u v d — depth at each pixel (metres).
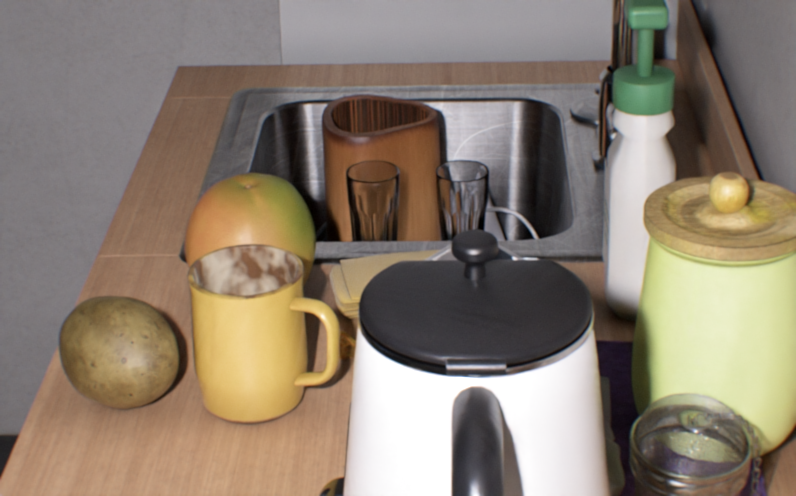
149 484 1.129
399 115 1.674
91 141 2.608
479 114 1.740
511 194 1.764
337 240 1.637
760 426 1.092
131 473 1.141
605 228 1.323
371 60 1.871
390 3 1.846
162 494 1.118
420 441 0.818
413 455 0.822
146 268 1.415
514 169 1.755
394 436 0.826
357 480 0.859
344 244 1.440
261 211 1.293
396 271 0.873
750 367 1.076
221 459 1.154
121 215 1.511
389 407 0.825
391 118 1.679
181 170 1.597
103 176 2.629
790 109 1.330
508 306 0.830
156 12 2.528
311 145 1.756
